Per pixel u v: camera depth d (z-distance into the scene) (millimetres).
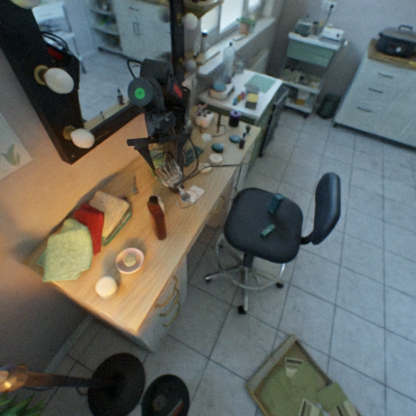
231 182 1459
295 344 1443
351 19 2599
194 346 1392
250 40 1991
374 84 2536
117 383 1202
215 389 1276
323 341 1474
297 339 1413
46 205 844
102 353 1329
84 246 846
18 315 923
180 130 858
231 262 1749
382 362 1432
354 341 1490
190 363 1338
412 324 1590
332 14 2638
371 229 2069
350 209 2195
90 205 931
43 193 814
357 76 2588
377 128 2817
